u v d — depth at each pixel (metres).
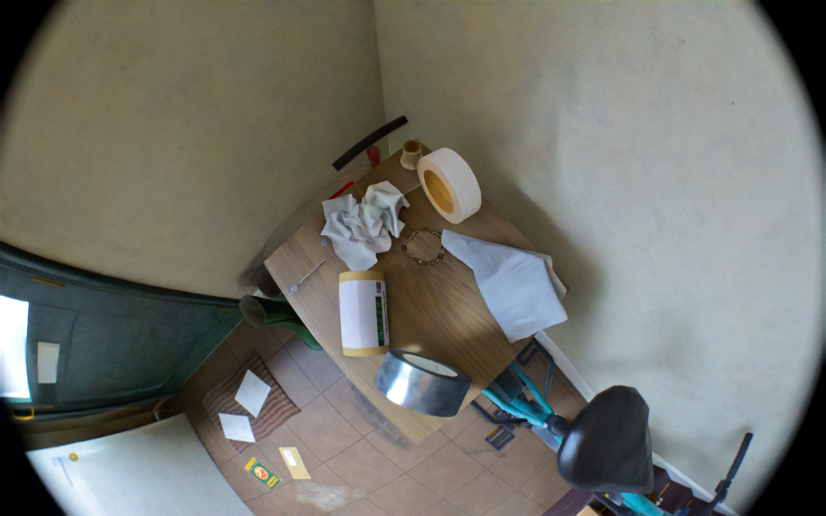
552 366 0.360
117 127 0.176
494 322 0.367
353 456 0.919
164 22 0.125
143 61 0.145
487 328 0.365
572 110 0.274
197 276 0.613
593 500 0.601
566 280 0.584
